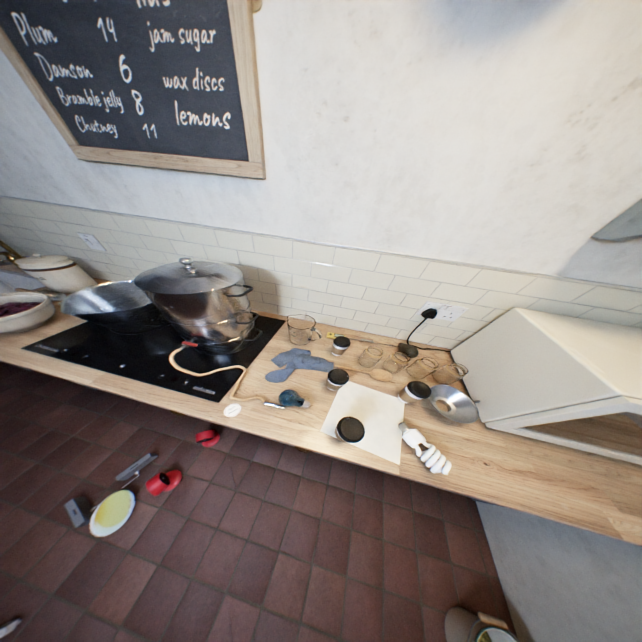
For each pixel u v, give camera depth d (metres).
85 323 0.734
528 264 0.499
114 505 0.789
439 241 0.507
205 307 0.470
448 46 0.290
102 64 0.387
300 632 0.652
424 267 0.565
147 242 0.753
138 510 0.854
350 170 0.434
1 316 0.619
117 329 0.681
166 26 0.332
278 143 0.427
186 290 0.422
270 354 0.694
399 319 0.757
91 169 0.579
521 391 0.455
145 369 0.585
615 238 0.379
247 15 0.301
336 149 0.412
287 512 0.893
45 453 0.991
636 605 0.498
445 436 0.504
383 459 0.445
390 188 0.443
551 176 0.369
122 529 0.804
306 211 0.527
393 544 0.841
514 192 0.399
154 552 0.763
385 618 0.689
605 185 0.362
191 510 0.869
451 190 0.420
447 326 0.726
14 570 0.700
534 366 0.446
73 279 0.875
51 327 0.705
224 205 0.569
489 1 0.258
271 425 0.486
